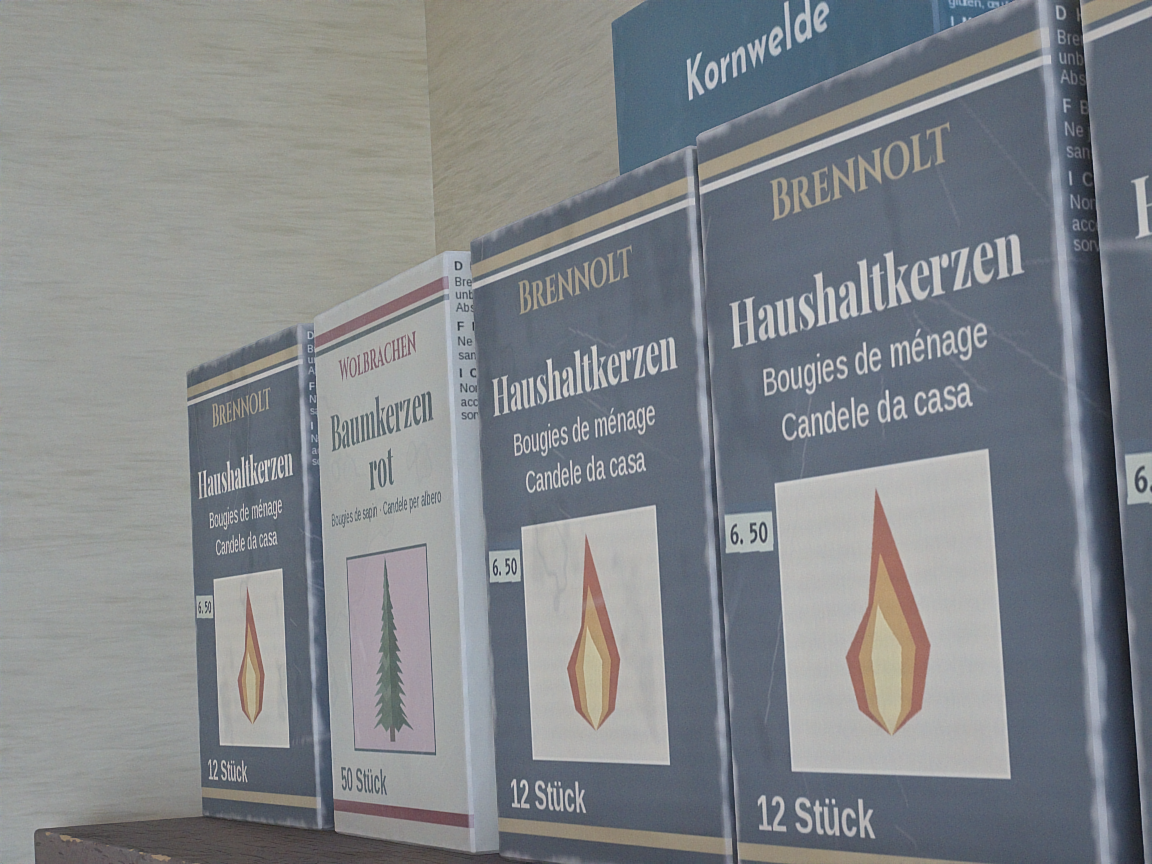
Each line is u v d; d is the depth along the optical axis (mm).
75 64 1042
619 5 936
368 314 775
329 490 814
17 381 1014
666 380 588
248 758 891
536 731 654
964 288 473
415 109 1113
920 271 487
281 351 859
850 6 628
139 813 1016
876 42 616
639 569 601
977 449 470
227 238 1064
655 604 593
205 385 937
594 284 623
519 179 1023
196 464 947
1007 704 461
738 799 549
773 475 536
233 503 906
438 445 716
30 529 1009
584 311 628
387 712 760
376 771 770
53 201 1030
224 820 911
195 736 1031
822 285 519
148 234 1048
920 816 486
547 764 648
